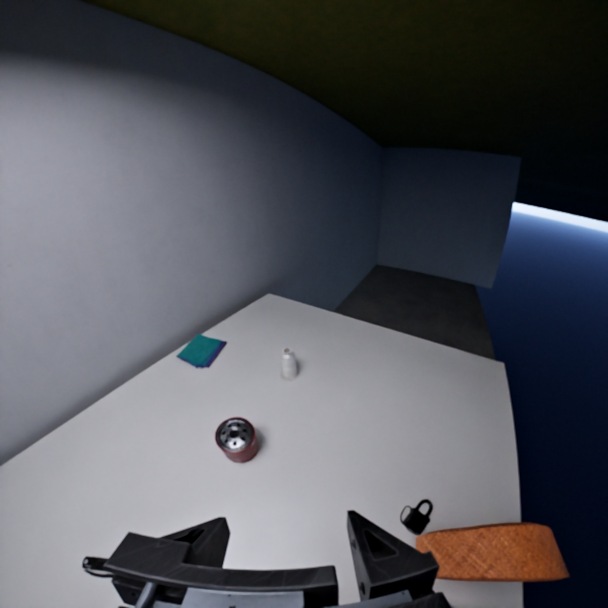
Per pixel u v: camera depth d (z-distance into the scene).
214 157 0.843
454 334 1.984
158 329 0.840
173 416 0.582
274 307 1.167
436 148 2.480
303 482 0.424
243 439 0.463
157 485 0.389
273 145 1.114
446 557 0.167
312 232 1.729
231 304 1.187
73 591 0.160
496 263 2.668
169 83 0.547
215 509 0.359
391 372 0.719
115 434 0.495
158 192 0.693
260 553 0.284
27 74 0.232
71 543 0.226
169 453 0.472
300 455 0.487
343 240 2.311
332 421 0.573
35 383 0.433
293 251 1.570
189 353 0.820
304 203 1.535
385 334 0.912
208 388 0.692
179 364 0.794
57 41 0.244
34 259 0.399
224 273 1.093
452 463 0.406
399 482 0.396
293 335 0.945
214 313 1.097
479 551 0.147
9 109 0.236
